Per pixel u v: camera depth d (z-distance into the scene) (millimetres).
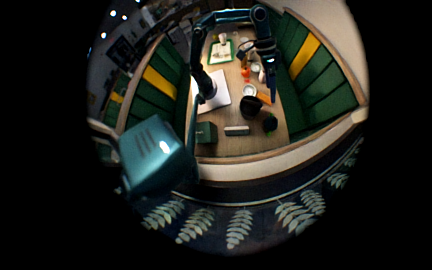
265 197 143
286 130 419
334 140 165
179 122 876
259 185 165
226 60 742
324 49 349
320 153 164
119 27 1987
